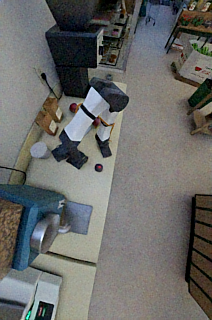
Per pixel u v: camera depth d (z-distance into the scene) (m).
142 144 1.676
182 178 1.540
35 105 0.552
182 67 2.080
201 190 1.495
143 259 1.181
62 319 0.350
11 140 0.446
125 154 1.606
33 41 0.370
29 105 0.505
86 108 0.256
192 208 1.392
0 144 0.387
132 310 0.968
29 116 0.530
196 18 2.185
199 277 0.910
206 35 2.237
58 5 0.289
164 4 5.415
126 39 1.416
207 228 1.022
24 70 0.391
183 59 2.014
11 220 0.207
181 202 1.427
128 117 1.825
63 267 0.425
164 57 2.749
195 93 1.855
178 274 1.113
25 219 0.248
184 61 1.975
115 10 0.817
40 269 0.411
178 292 1.042
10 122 0.415
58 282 0.363
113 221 1.317
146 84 2.163
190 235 1.278
